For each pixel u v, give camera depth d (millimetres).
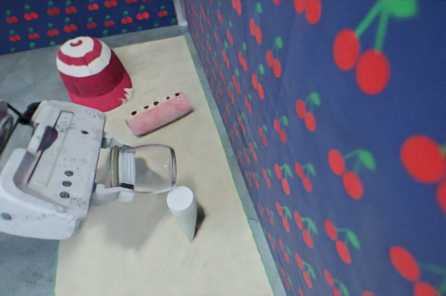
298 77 187
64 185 241
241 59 323
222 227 478
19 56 807
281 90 223
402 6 94
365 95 124
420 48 91
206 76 716
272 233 399
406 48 97
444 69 85
